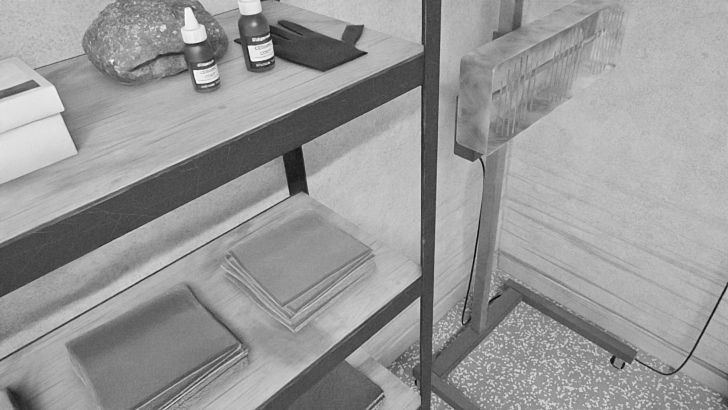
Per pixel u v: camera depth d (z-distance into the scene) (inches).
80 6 30.05
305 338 34.10
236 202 44.07
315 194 50.69
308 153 47.82
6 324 34.24
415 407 48.13
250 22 25.31
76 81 26.97
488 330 75.16
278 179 46.45
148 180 19.44
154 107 24.16
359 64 27.16
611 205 69.14
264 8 35.56
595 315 79.22
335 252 37.66
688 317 68.46
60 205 18.30
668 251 66.23
